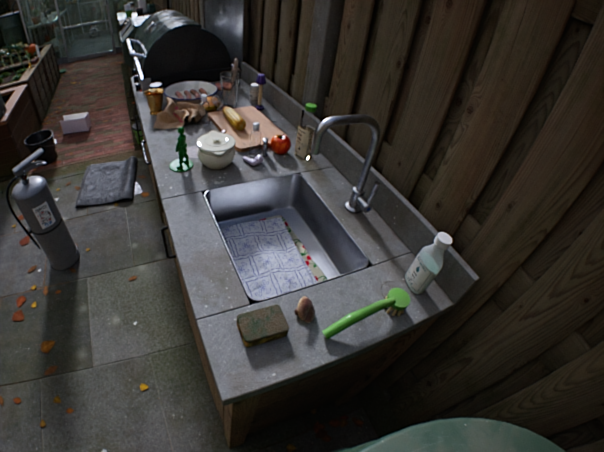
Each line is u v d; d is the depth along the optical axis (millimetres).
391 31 730
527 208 511
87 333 1597
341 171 1038
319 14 961
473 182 632
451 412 830
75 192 2447
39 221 1590
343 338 630
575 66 346
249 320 629
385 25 742
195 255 789
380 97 857
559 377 465
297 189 1072
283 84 1410
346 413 1318
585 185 386
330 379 889
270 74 1507
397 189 895
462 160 647
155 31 1522
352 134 1062
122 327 1632
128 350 1540
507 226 566
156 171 1042
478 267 662
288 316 670
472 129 598
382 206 878
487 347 657
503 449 275
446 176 706
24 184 1493
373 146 755
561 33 352
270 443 1236
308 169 1056
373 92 879
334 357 601
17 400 1305
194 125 1276
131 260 1959
